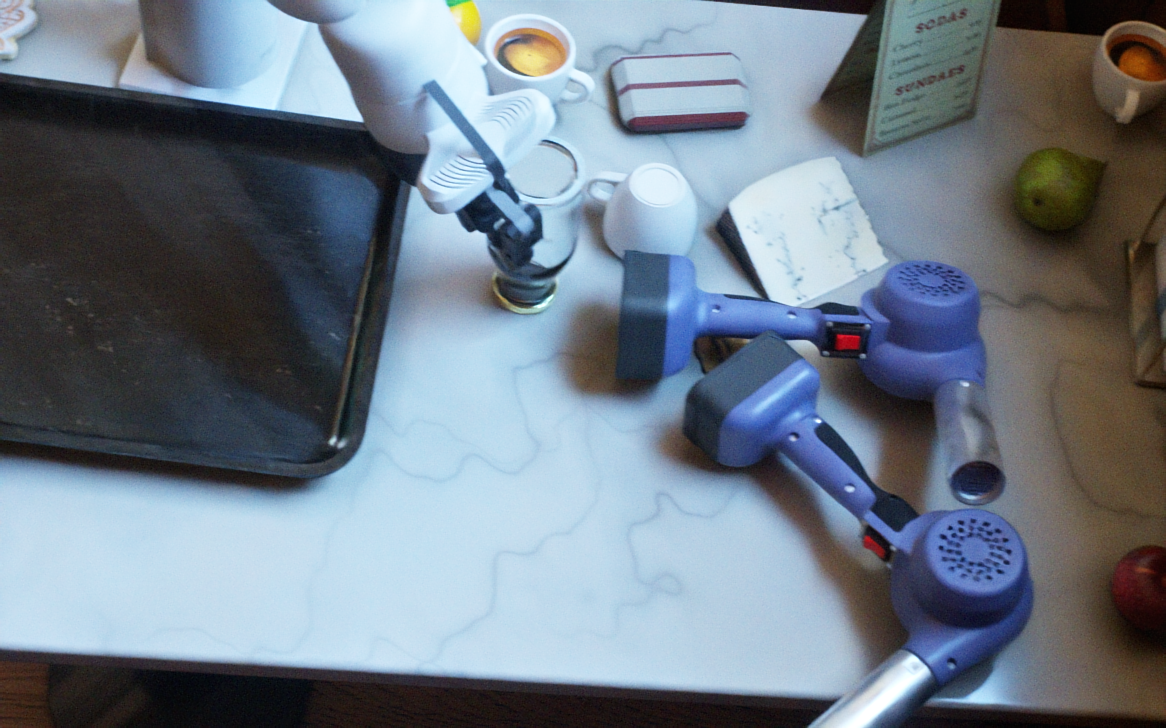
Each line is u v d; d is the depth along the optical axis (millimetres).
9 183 1357
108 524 1225
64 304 1307
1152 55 1486
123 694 1918
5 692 1937
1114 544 1295
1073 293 1407
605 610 1229
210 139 1390
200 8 1343
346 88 1440
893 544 1203
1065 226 1411
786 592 1249
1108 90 1473
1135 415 1354
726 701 1220
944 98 1454
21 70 1417
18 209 1346
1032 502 1306
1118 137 1495
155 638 1186
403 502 1256
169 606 1199
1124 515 1308
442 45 1050
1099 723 1237
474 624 1214
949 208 1438
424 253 1366
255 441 1265
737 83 1455
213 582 1211
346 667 1191
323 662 1190
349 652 1195
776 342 1269
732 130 1458
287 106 1425
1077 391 1360
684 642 1222
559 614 1224
